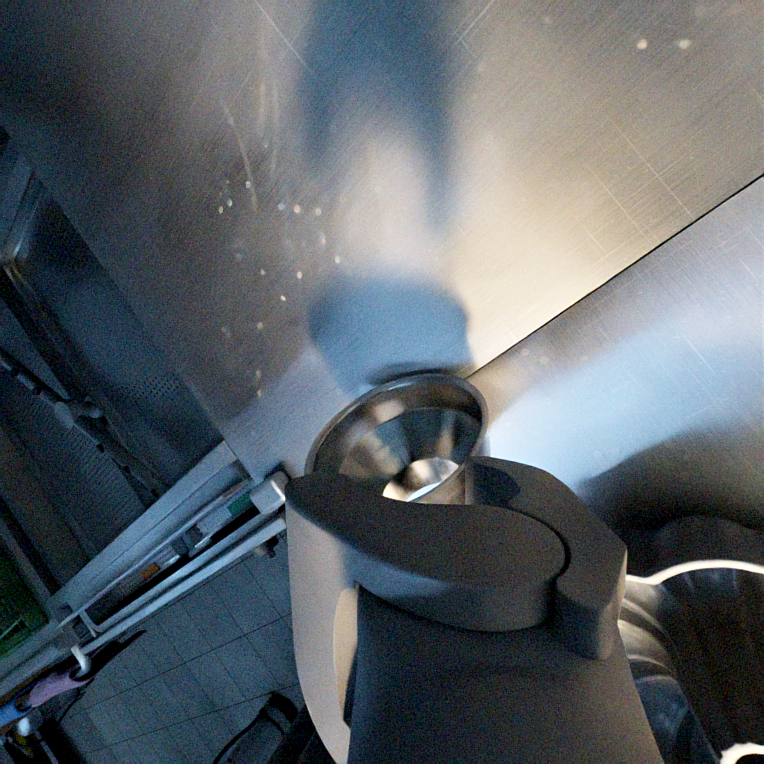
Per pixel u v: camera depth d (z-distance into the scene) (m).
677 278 0.276
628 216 0.279
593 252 0.292
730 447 0.286
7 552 0.817
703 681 0.271
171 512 0.580
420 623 0.100
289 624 1.884
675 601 0.310
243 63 0.367
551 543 0.111
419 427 0.374
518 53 0.283
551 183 0.293
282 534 1.765
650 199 0.272
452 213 0.325
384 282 0.361
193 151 0.411
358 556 0.113
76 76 0.452
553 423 0.331
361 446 0.373
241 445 0.480
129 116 0.434
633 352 0.296
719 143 0.252
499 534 0.117
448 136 0.313
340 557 0.120
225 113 0.387
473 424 0.337
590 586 0.094
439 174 0.322
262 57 0.359
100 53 0.431
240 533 0.564
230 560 0.541
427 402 0.368
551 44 0.274
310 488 0.162
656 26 0.251
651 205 0.272
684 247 0.270
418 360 0.365
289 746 1.174
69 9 0.434
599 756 0.068
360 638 0.104
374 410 0.375
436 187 0.325
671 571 0.229
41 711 2.563
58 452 0.838
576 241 0.295
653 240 0.276
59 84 0.465
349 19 0.322
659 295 0.282
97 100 0.447
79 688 2.749
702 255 0.268
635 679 0.346
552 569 0.100
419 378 0.358
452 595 0.097
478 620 0.096
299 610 0.151
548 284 0.308
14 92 0.498
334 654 0.130
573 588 0.093
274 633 1.943
